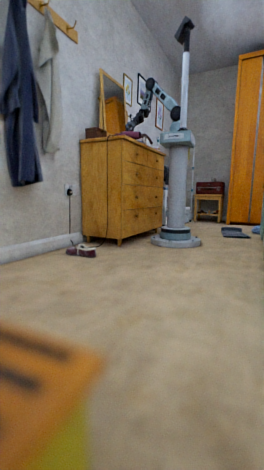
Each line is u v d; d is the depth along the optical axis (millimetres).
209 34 3307
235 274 1445
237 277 1392
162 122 3905
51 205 1951
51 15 1696
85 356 314
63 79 1951
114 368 652
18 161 1598
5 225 1605
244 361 686
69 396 253
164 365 666
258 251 2054
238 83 3558
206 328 854
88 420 501
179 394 570
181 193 2219
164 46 3587
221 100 4246
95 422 497
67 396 252
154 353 716
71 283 1266
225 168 4367
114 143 2010
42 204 1868
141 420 503
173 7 2839
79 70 2108
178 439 465
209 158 4469
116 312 961
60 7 1862
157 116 3708
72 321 889
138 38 2994
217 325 875
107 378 616
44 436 217
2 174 1555
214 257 1836
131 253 1927
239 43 3494
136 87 3055
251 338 797
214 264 1649
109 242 2356
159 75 3670
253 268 1570
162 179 2847
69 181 2114
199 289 1207
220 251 2036
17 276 1362
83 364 299
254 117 3530
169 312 967
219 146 4363
